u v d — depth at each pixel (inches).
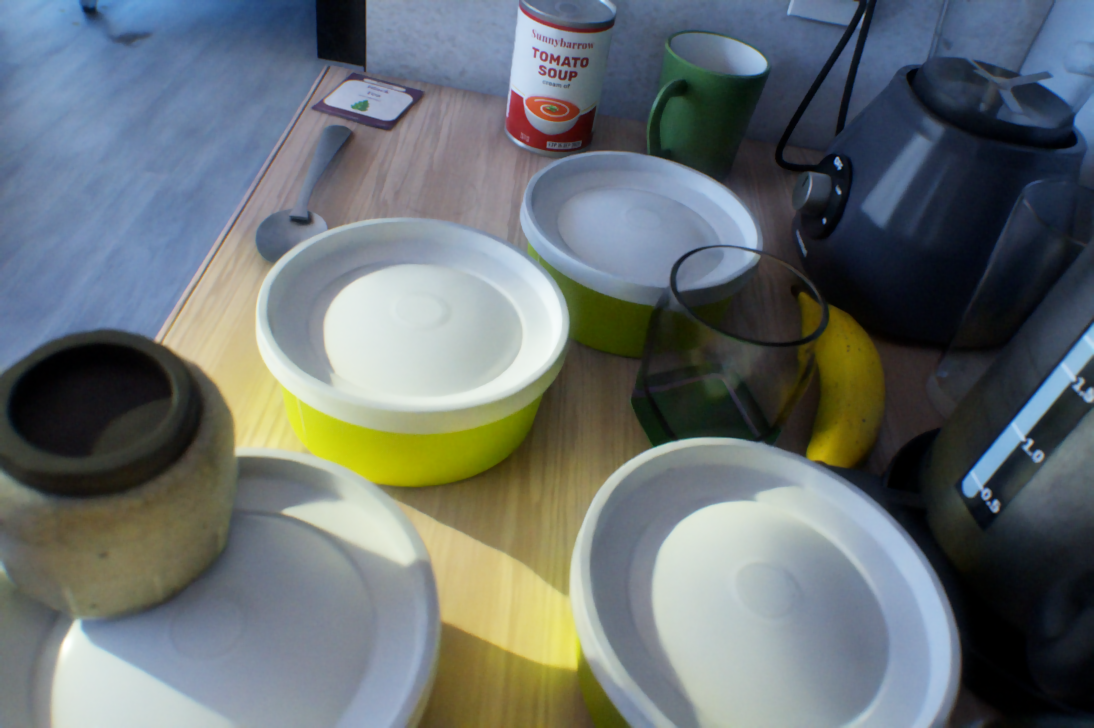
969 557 14.76
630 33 28.12
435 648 11.34
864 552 14.40
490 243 18.71
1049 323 13.66
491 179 25.26
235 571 11.89
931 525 15.70
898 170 20.72
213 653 10.91
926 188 20.31
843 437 17.58
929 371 21.81
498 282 18.34
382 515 12.93
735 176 28.07
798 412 19.76
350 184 23.73
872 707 12.31
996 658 14.91
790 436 19.10
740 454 15.22
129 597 10.82
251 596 11.63
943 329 21.90
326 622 11.69
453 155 25.93
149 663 10.72
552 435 17.85
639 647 12.36
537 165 26.37
